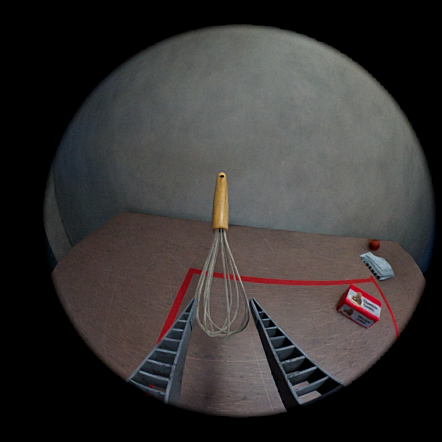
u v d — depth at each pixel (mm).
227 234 580
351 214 629
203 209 684
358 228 664
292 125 474
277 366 52
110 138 510
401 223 609
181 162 579
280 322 264
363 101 342
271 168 568
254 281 373
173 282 339
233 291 339
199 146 543
